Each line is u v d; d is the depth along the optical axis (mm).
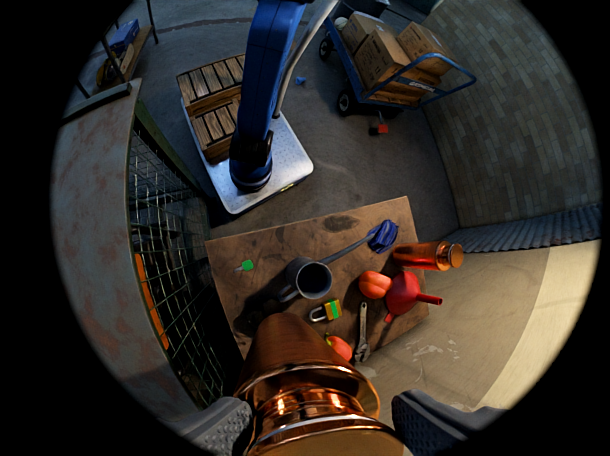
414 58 982
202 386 384
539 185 1047
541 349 184
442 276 963
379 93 1252
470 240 1348
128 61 704
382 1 1277
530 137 1046
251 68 344
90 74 681
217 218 1101
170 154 426
